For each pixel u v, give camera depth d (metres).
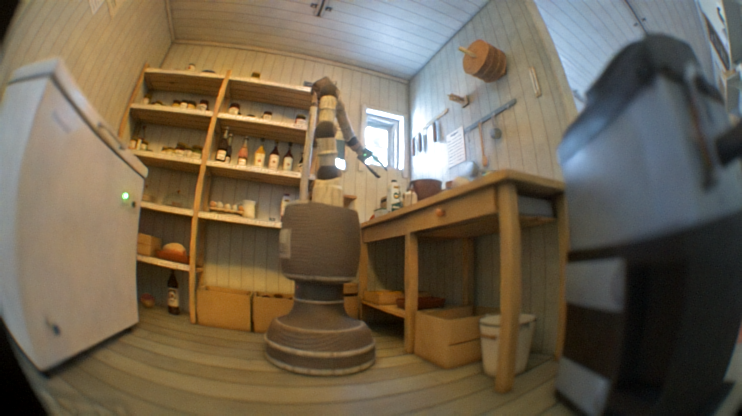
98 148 0.561
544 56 1.322
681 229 0.242
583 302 0.596
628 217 0.459
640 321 0.331
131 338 0.693
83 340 0.315
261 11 1.824
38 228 0.206
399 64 2.618
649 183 0.388
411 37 2.246
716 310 0.178
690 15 0.987
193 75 1.651
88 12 0.480
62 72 0.246
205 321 1.343
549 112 1.296
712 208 0.239
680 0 0.928
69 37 0.407
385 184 2.490
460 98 1.962
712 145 0.266
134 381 0.399
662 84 0.313
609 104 0.508
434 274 2.057
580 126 0.662
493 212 0.970
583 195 0.670
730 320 0.149
